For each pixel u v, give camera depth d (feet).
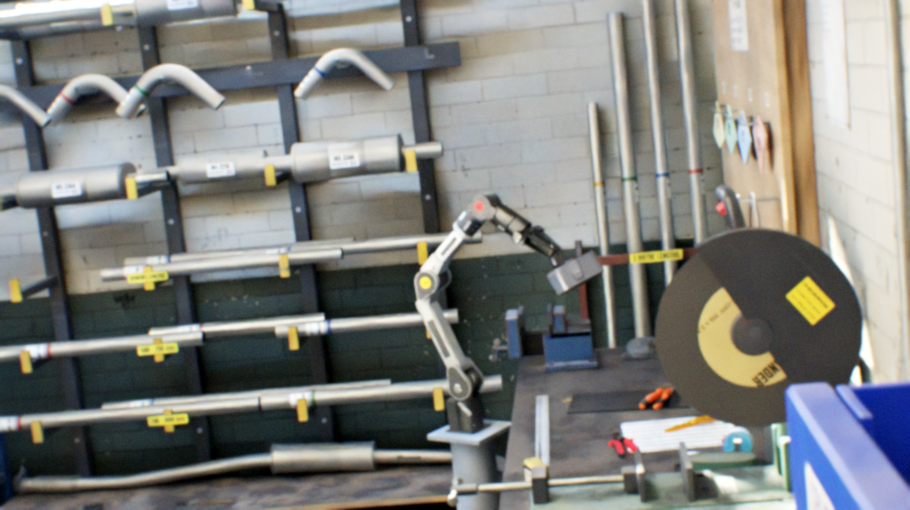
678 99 14.610
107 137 15.194
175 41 14.957
